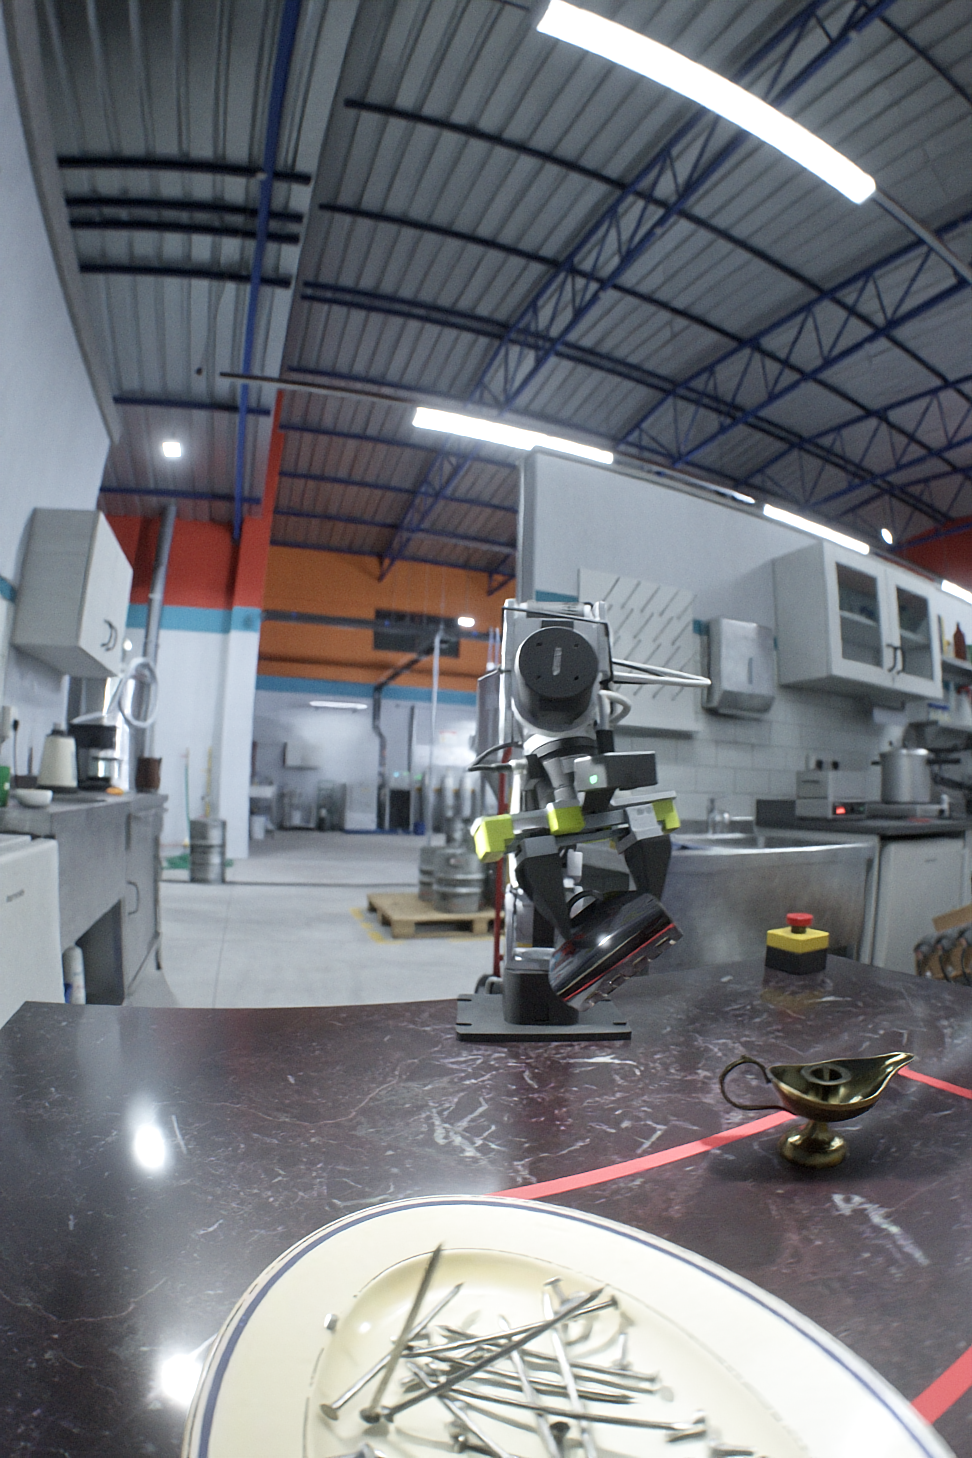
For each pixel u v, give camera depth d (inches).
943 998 25.61
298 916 178.20
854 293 207.06
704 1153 15.03
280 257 155.87
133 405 208.10
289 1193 12.67
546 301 255.87
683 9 93.42
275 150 108.97
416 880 265.28
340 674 532.04
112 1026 20.95
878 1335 7.27
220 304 170.71
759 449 374.45
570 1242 10.34
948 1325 6.94
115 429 111.61
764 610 99.94
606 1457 5.52
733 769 95.72
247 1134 15.14
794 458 379.58
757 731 97.98
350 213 192.44
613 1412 6.42
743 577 98.53
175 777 297.09
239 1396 5.73
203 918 163.57
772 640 93.38
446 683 566.42
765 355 268.93
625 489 90.60
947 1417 4.90
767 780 98.45
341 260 227.54
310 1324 7.65
